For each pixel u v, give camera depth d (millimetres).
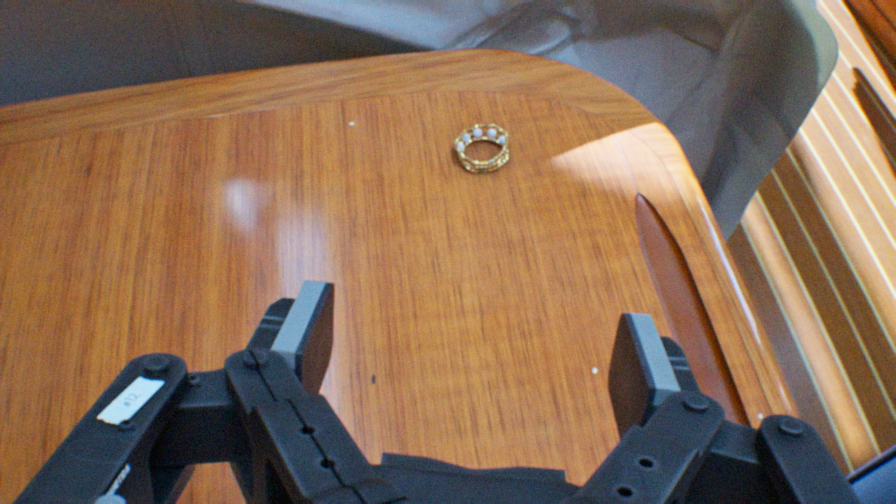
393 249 323
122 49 424
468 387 284
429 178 347
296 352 156
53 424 271
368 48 456
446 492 121
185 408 142
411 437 272
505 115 373
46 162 354
